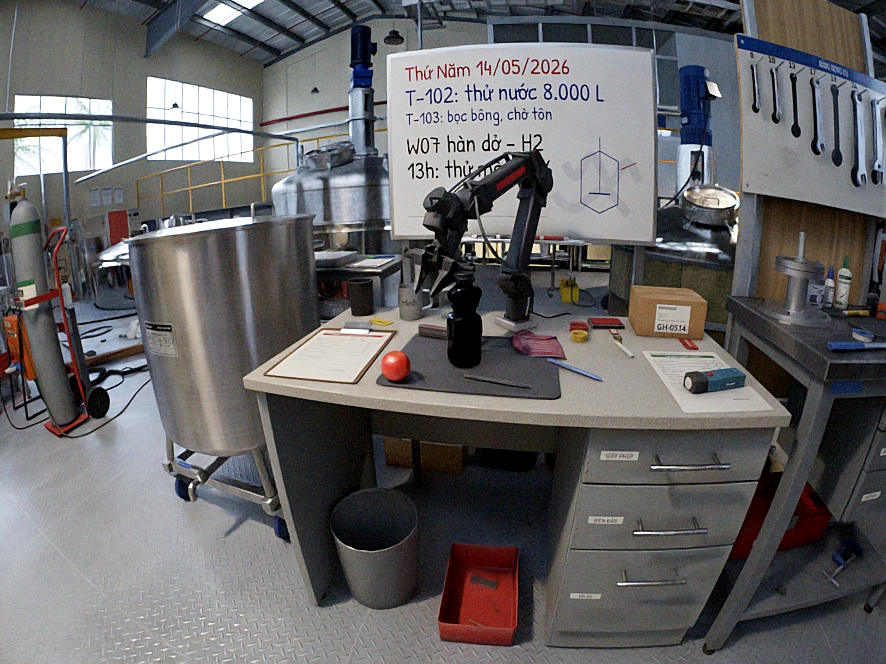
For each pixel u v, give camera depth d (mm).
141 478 1488
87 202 7094
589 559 741
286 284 1205
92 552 1008
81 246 5165
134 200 8593
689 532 627
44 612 684
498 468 1700
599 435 668
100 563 975
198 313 1030
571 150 1141
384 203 3886
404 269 1378
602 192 1149
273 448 864
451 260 824
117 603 849
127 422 1937
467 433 1346
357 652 883
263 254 1115
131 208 8525
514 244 1051
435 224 795
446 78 1171
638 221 1142
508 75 1125
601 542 724
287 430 910
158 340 1046
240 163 12909
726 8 3331
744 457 607
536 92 1120
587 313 3948
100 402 1938
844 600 667
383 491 1194
